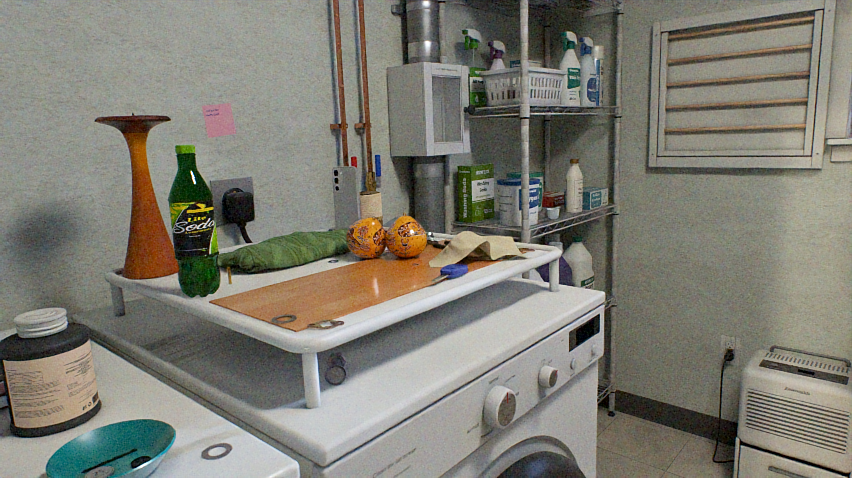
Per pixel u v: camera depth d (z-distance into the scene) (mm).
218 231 1396
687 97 2163
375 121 1761
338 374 707
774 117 1986
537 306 992
